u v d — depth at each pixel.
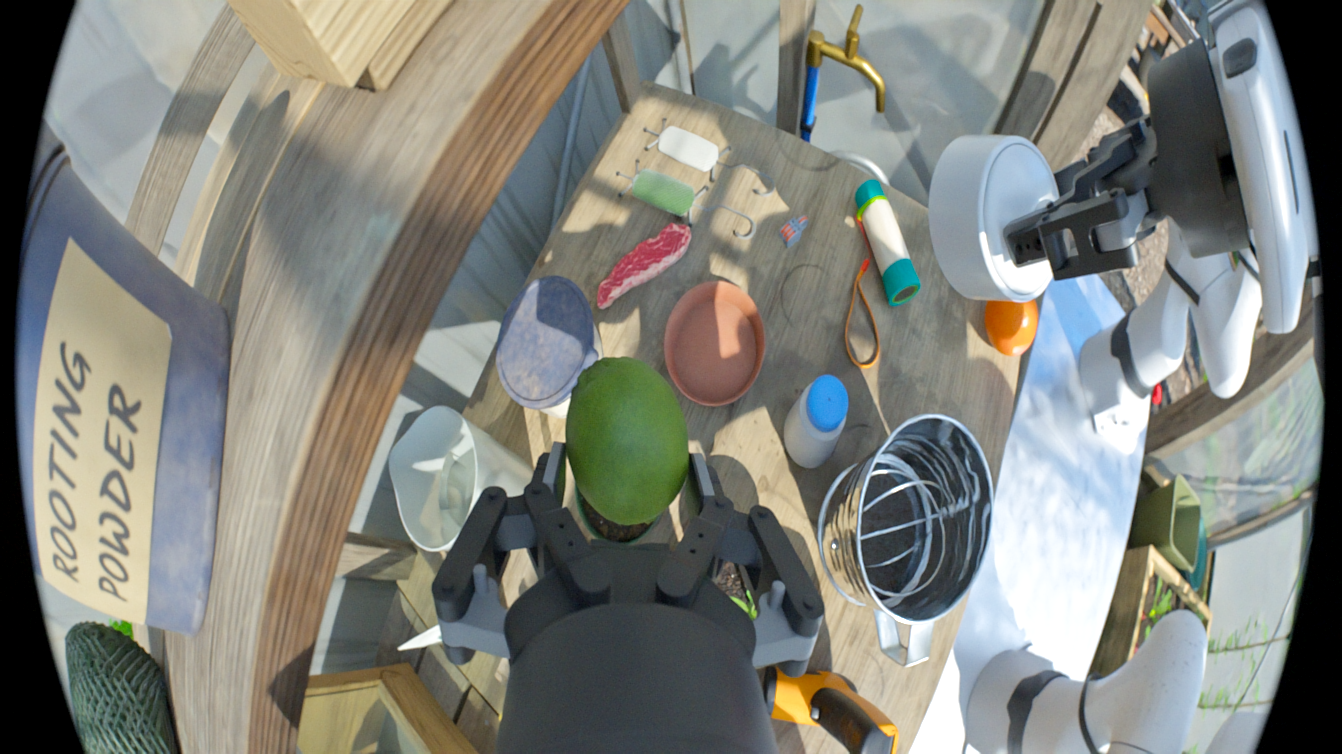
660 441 0.190
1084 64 0.427
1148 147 0.085
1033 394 0.530
